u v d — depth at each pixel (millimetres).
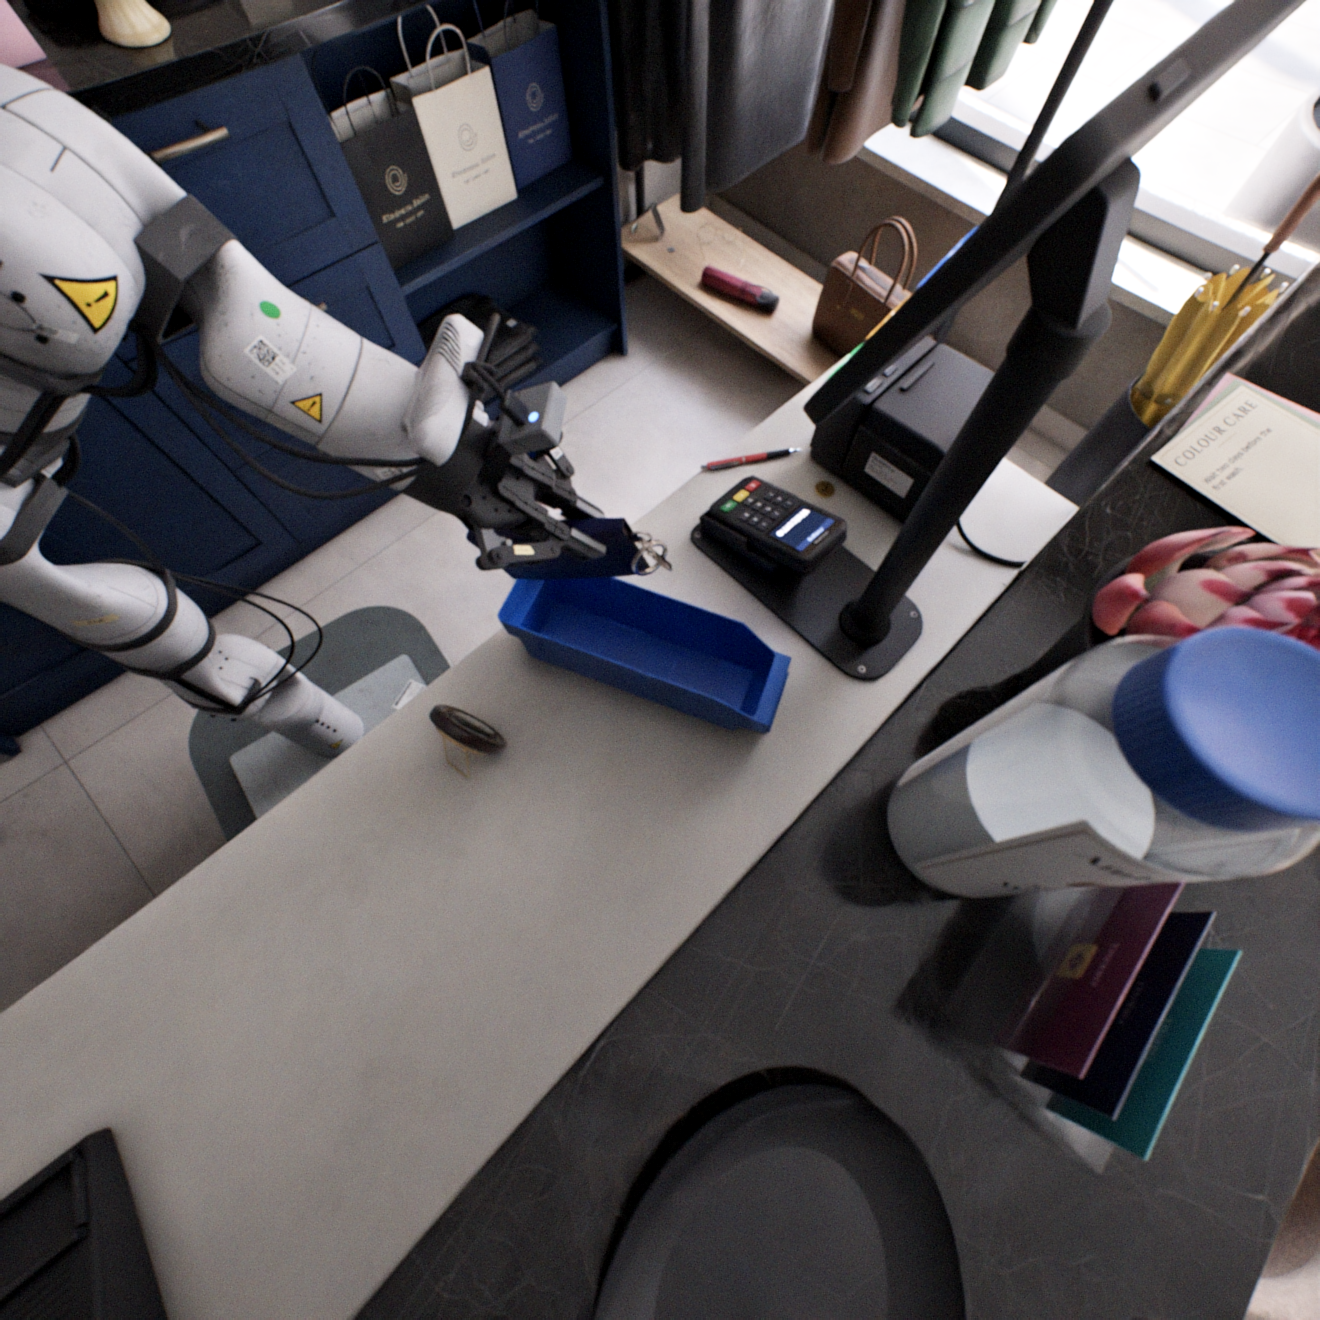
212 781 1087
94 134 279
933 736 331
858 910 295
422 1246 245
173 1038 543
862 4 1010
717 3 1208
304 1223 497
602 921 586
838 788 319
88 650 1333
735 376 1916
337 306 1225
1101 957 230
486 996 559
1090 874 193
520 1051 543
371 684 1155
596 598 682
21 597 514
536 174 1469
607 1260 244
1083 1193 256
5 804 1359
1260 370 443
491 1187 251
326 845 608
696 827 623
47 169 264
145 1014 550
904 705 338
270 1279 485
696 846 616
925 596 736
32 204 257
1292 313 465
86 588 540
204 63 897
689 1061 269
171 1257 490
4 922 1269
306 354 325
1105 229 314
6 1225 476
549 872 603
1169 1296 246
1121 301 1449
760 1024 276
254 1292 483
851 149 1217
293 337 321
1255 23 238
